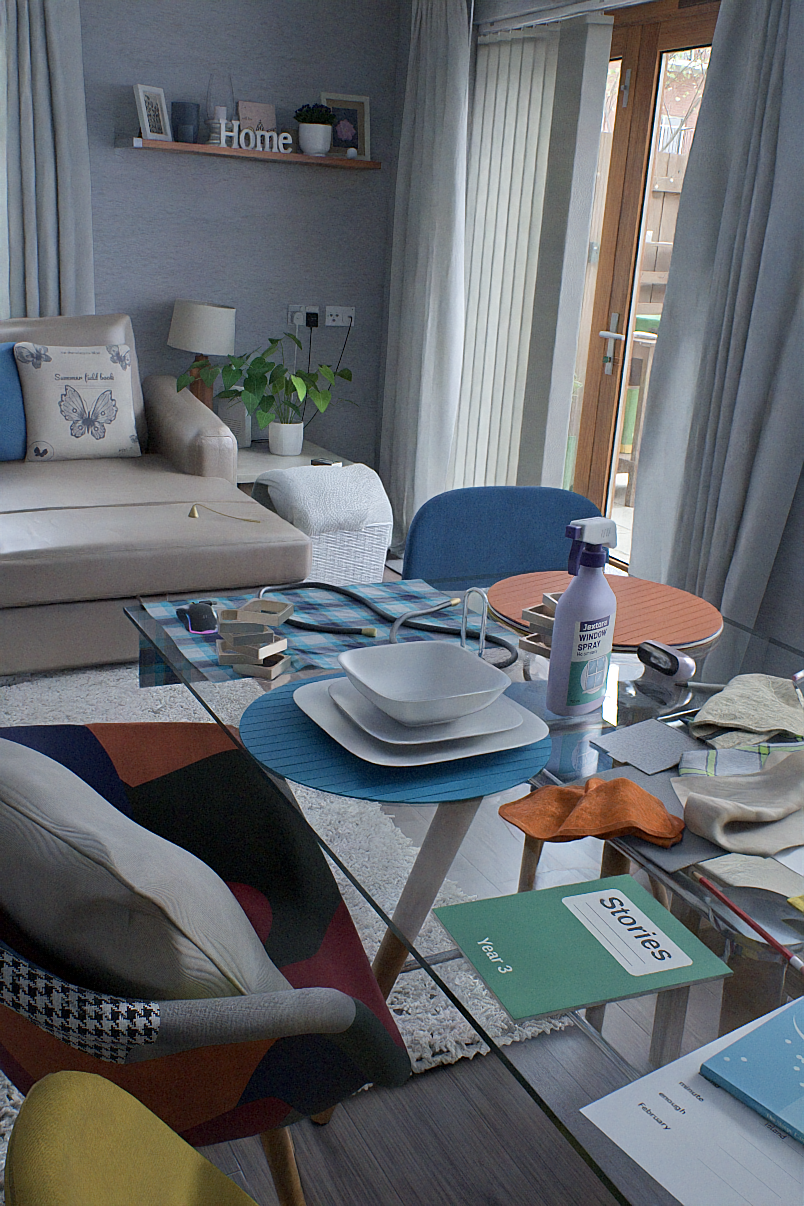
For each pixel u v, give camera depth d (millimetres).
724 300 3278
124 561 3402
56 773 1163
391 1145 1817
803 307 3096
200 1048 1093
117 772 1588
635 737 1474
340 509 4063
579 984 989
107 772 1580
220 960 1114
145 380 4783
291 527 3727
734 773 1393
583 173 4116
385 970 1711
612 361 4298
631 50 4077
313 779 1320
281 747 1394
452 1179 1762
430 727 1435
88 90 4574
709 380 3346
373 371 5484
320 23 4904
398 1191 1734
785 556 3344
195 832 1622
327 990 1113
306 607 1908
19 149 4426
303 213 5107
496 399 4701
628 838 1240
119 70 4604
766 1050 917
